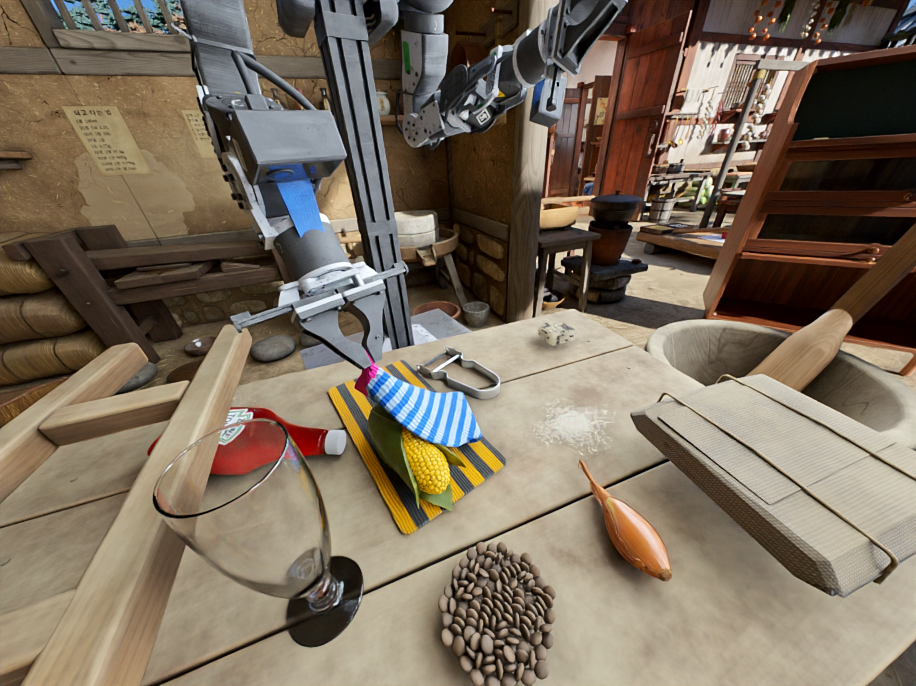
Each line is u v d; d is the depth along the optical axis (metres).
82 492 0.344
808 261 1.235
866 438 0.270
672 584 0.244
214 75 0.374
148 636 0.144
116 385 0.324
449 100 0.522
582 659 0.210
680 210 4.935
